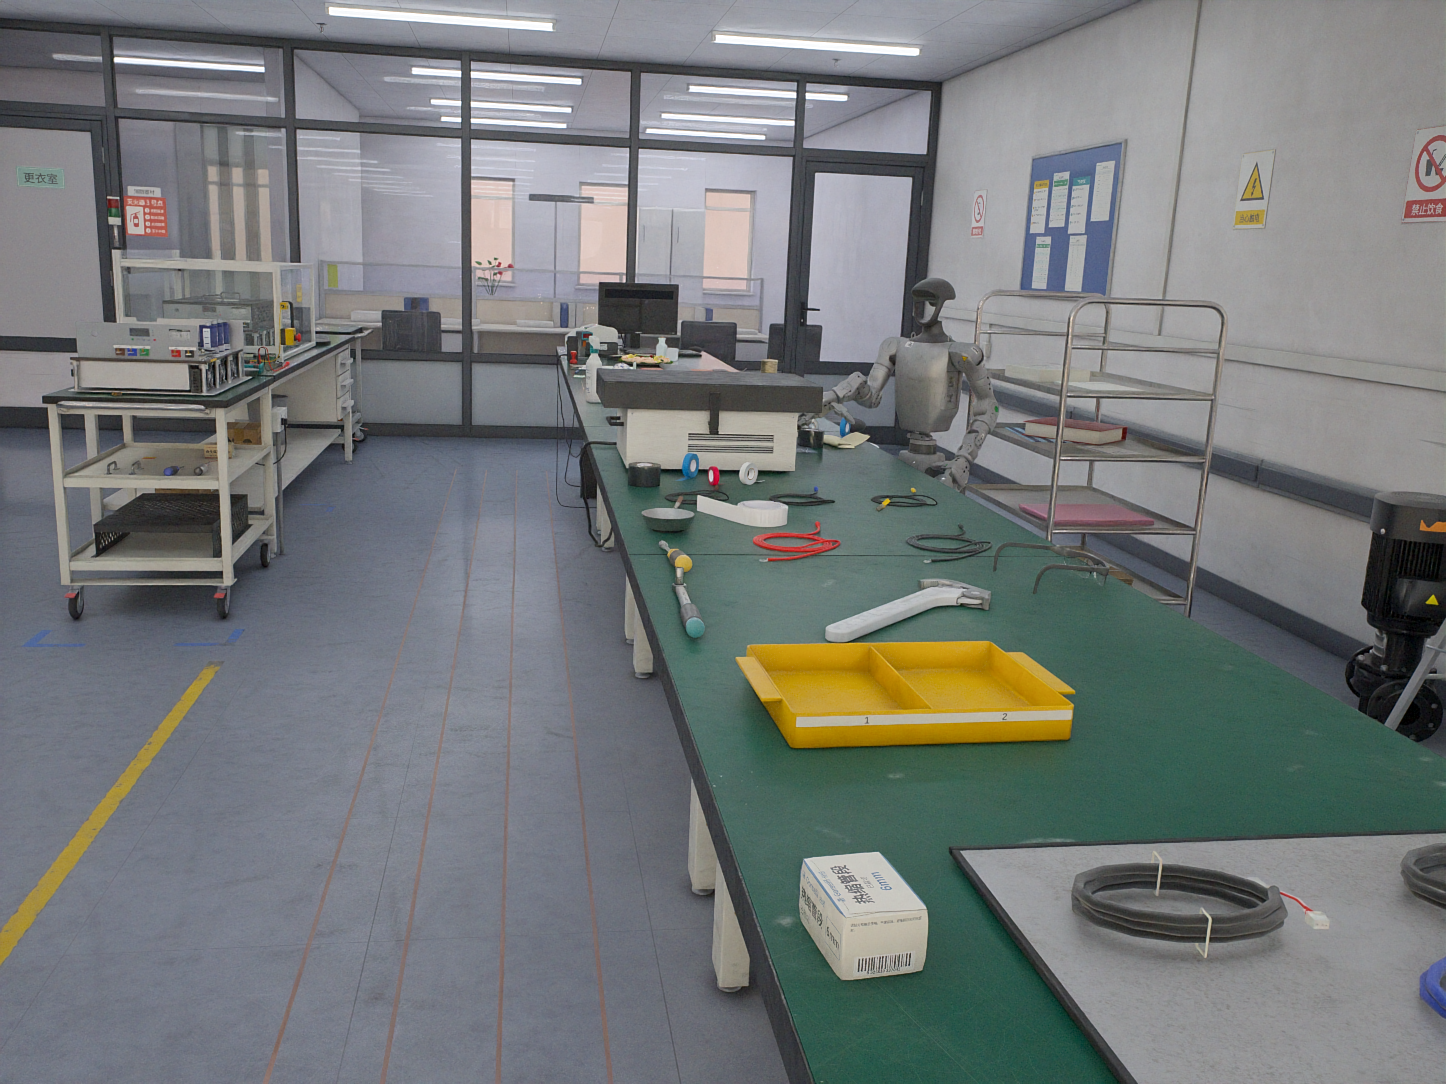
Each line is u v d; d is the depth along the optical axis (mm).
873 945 978
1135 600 2172
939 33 7248
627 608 4393
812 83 9029
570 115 12310
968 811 1296
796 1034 911
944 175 9054
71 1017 2207
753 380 3359
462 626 4573
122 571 5133
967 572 2323
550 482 7524
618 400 3201
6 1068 2069
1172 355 5863
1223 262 5447
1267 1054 896
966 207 8599
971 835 1242
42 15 7993
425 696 3844
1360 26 4582
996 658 1716
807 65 8602
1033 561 2434
